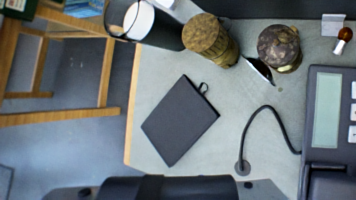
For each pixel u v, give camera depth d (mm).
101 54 1721
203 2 298
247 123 327
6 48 889
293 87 325
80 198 90
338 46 298
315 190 213
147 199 76
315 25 329
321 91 253
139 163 385
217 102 357
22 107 1992
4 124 883
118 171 1495
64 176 1665
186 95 361
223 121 349
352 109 245
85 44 1811
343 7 267
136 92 410
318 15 308
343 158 242
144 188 83
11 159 1920
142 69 413
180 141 352
